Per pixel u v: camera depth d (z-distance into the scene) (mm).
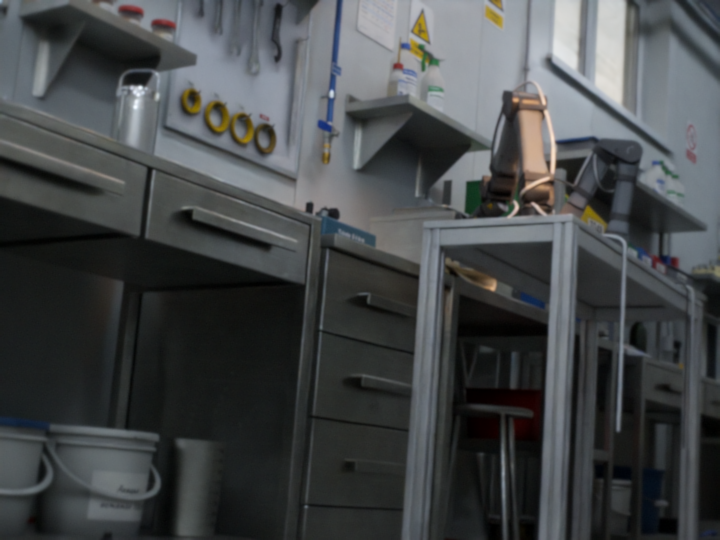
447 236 2472
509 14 4535
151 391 2763
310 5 3384
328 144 3446
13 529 1939
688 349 3180
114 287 2797
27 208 1929
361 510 2602
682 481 3118
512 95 2762
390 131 3583
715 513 6225
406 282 2793
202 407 2660
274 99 3308
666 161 5467
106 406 2760
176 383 2721
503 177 2933
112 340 2785
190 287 2622
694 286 5868
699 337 3183
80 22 2591
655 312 3248
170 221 2114
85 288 2723
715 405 4816
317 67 3501
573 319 2326
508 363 4314
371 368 2658
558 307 2321
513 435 3509
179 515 2305
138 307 2859
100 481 2108
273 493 2494
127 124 2349
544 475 2259
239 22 3162
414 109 3527
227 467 2582
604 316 3319
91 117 2762
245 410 2585
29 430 1958
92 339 2734
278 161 3310
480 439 3756
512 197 2976
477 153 4279
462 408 3325
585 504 3236
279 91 3328
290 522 2356
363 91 3694
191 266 2359
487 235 2426
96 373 2739
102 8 2579
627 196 3148
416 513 2378
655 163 5382
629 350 4337
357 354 2615
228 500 2562
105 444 2112
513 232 2397
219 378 2647
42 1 2556
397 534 2715
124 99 2366
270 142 3273
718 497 6276
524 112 2737
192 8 3046
